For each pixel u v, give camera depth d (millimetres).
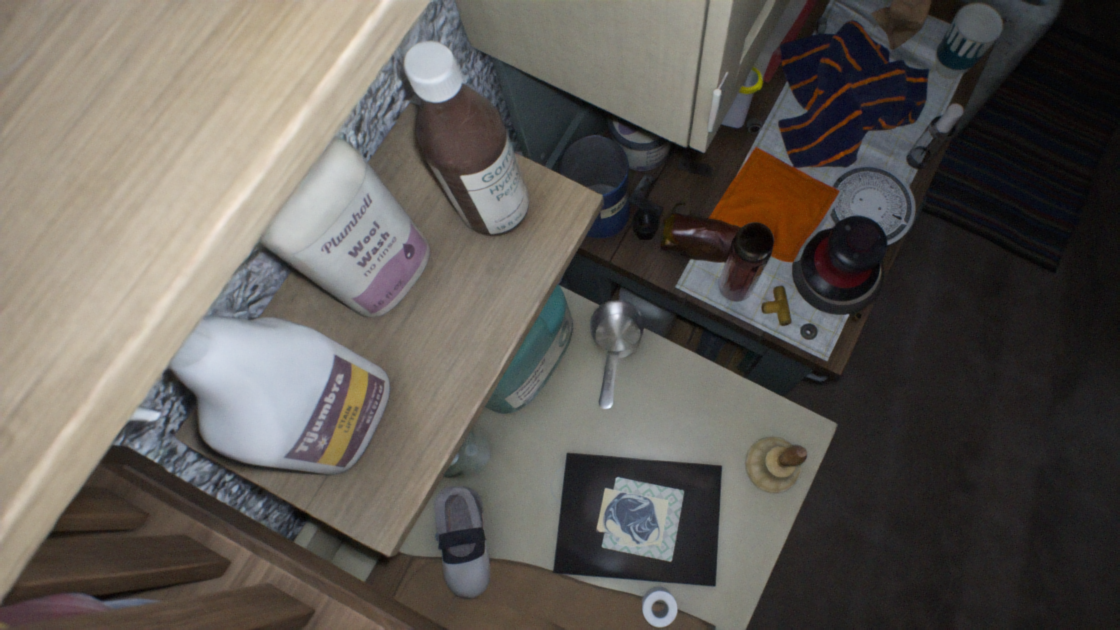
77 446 190
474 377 529
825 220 1008
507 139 465
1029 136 2030
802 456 718
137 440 492
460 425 519
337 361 425
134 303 195
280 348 375
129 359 193
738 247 819
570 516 844
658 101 568
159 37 217
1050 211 1967
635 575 828
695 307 992
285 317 538
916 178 1036
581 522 842
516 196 517
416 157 575
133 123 209
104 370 190
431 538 845
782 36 1087
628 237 1005
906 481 1776
